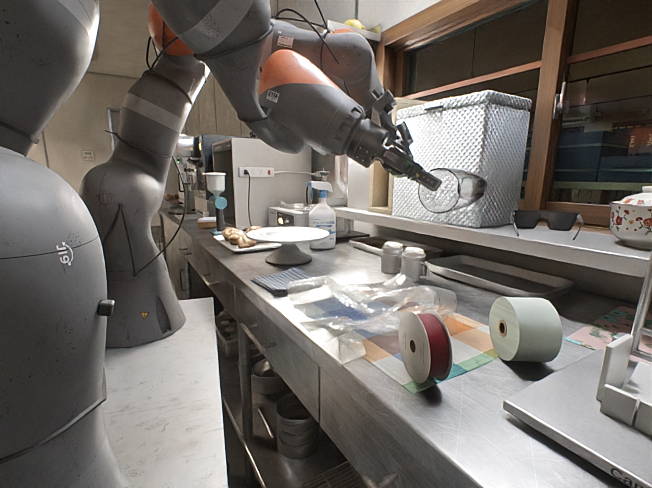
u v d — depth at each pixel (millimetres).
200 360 783
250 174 1810
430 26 1254
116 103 4948
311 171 2101
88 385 289
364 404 489
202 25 440
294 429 1134
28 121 313
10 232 217
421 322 463
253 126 577
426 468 392
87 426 301
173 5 422
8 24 256
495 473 343
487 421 416
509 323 533
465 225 933
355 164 1388
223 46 465
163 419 594
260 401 1452
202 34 451
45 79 296
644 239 656
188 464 503
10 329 219
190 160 2377
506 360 541
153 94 785
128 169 812
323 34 769
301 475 1097
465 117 898
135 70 4649
